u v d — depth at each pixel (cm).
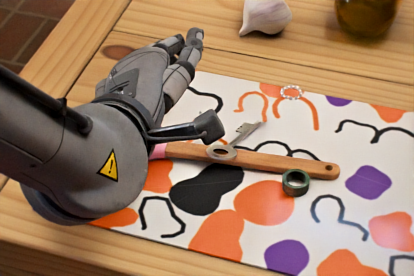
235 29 102.9
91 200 54.5
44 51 100.9
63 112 49.8
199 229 79.0
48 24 234.6
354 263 75.5
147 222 79.9
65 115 50.0
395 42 99.9
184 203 81.5
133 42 101.6
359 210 80.1
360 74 95.8
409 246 76.7
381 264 75.3
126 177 56.5
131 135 57.7
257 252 76.8
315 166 83.3
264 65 97.5
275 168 83.5
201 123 57.9
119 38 102.3
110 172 55.0
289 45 100.1
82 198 54.2
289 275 75.1
